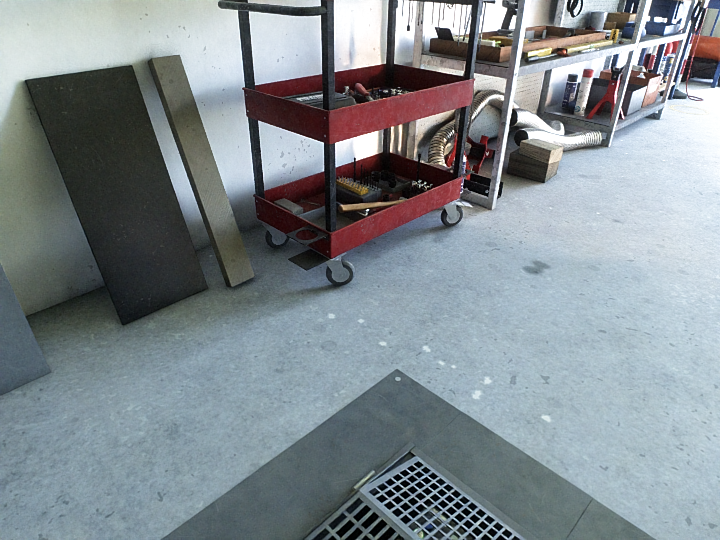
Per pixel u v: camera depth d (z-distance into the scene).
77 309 1.578
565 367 1.380
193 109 1.572
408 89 1.927
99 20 1.373
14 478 1.051
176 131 1.540
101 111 1.425
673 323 1.556
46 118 1.333
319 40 1.939
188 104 1.561
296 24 1.837
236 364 1.375
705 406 1.256
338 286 1.713
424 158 2.606
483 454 1.126
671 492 1.045
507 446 1.145
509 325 1.540
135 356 1.394
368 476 1.060
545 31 2.740
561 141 2.892
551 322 1.555
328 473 1.079
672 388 1.311
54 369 1.342
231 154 1.858
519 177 2.619
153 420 1.200
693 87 4.863
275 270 1.796
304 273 1.781
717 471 1.089
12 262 1.455
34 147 1.381
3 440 1.136
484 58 2.073
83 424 1.184
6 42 1.239
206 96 1.696
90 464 1.088
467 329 1.521
